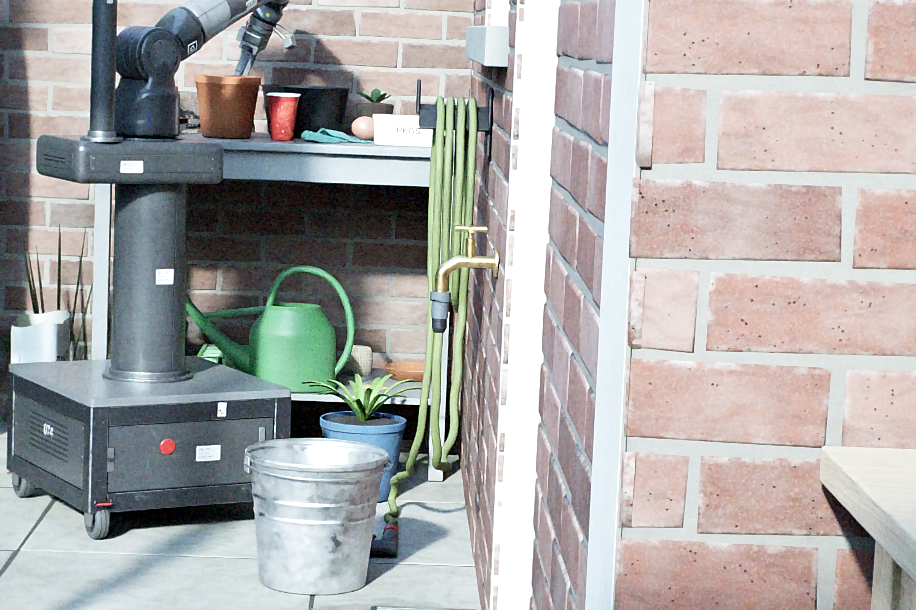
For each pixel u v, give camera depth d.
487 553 4.067
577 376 2.289
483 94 4.979
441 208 4.445
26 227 5.852
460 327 4.493
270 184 5.851
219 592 4.284
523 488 3.807
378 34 5.811
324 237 5.874
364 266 5.887
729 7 1.798
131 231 4.817
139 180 4.736
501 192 4.001
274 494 4.267
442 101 4.520
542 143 3.736
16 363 5.027
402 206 5.867
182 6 4.934
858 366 1.839
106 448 4.630
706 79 1.807
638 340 1.829
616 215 1.949
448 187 4.443
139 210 4.806
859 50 1.807
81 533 4.722
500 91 4.263
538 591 2.742
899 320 1.834
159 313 4.839
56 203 5.844
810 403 1.839
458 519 5.010
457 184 4.441
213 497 4.771
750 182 1.818
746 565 1.854
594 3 2.282
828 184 1.820
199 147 4.796
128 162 4.712
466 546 4.751
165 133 4.853
